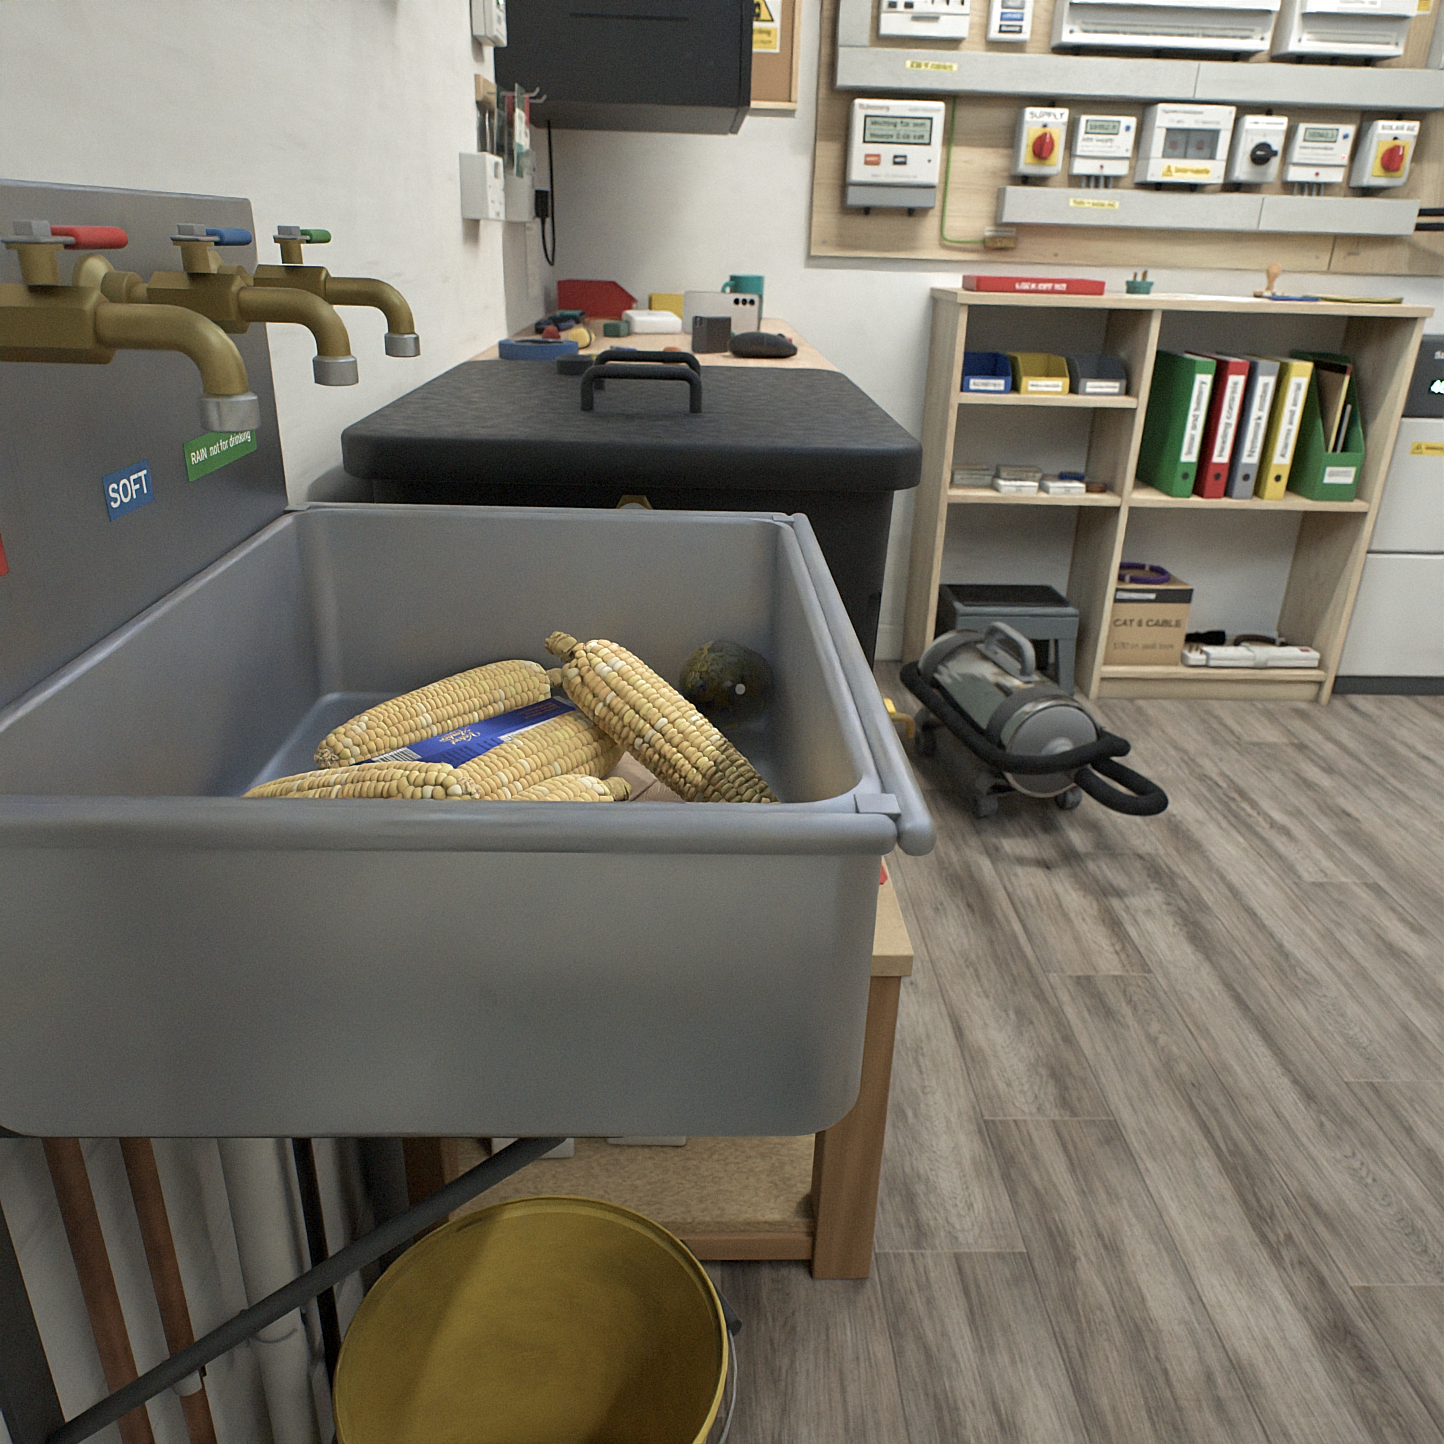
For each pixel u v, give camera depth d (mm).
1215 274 2673
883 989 1070
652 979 426
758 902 414
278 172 884
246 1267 767
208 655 646
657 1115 451
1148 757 2491
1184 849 2114
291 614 781
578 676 676
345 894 407
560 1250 979
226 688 672
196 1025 428
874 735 464
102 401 548
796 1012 434
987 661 2274
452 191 1531
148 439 595
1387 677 2867
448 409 1025
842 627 588
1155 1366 1134
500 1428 1017
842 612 613
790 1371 1117
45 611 502
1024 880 1994
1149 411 2744
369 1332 868
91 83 606
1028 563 2936
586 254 2613
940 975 1728
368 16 1123
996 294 2405
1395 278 2689
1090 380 2530
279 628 759
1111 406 2516
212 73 759
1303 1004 1688
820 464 902
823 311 2678
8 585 474
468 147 1637
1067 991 1700
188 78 723
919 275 2654
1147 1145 1413
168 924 410
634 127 2271
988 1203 1320
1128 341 2573
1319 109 2528
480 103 1722
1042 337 2717
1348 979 1750
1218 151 2478
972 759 2454
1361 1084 1529
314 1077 439
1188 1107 1478
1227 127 2460
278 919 410
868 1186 1167
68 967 416
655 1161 1272
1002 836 2139
